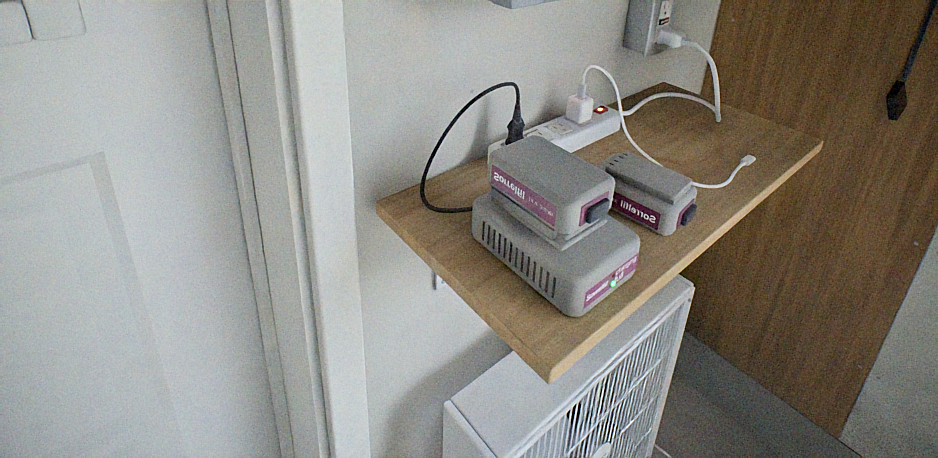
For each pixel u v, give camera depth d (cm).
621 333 85.2
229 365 73.8
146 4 53.0
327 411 65.7
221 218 65.8
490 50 66.0
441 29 59.6
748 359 118.7
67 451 63.1
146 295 62.6
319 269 55.9
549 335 44.3
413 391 78.6
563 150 52.7
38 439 59.9
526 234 48.7
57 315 57.0
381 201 60.3
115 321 61.9
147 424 68.8
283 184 53.8
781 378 113.6
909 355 93.6
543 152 52.1
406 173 63.2
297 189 53.7
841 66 91.7
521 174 48.4
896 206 90.0
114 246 59.3
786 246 106.3
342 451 68.3
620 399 88.6
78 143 53.0
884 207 91.4
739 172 69.9
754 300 114.4
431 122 63.2
